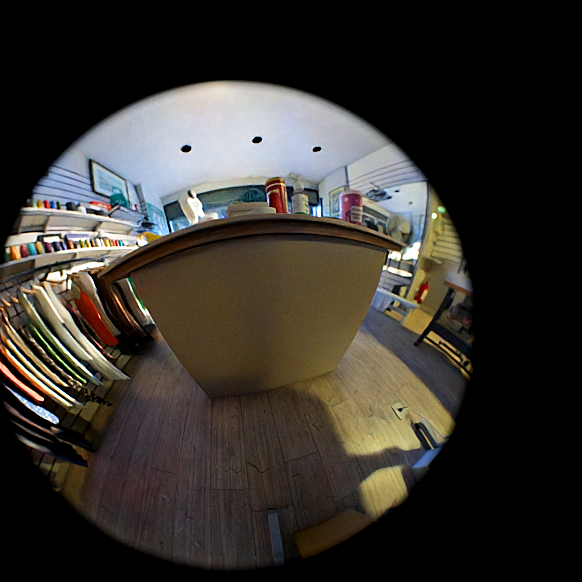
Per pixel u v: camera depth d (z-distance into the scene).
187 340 0.368
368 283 0.269
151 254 0.198
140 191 1.048
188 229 0.171
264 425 0.479
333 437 0.326
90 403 0.507
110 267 0.182
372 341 0.684
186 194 0.655
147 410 0.596
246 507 0.177
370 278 0.257
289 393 0.596
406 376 0.324
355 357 0.637
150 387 0.764
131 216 1.007
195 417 0.562
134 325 0.957
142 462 0.315
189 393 0.705
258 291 0.287
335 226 0.171
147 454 0.358
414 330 0.525
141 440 0.420
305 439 0.369
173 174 1.069
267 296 0.296
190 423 0.531
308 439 0.364
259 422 0.498
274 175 1.450
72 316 0.379
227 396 0.660
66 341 0.351
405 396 0.253
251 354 0.428
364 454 0.195
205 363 0.444
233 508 0.177
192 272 0.248
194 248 0.217
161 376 0.856
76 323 0.413
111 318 0.711
